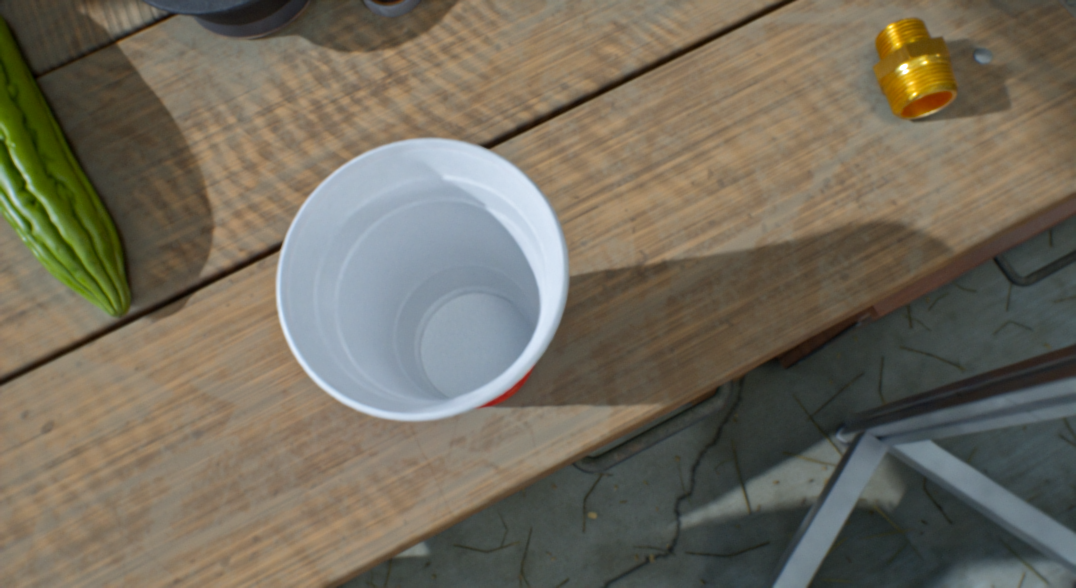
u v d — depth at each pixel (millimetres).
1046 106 314
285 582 279
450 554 1094
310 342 199
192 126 339
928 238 301
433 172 217
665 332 297
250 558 282
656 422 1129
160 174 332
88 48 357
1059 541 917
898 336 1142
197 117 340
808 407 1120
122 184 332
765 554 1065
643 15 340
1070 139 309
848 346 1143
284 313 194
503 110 330
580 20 341
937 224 302
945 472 949
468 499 283
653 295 302
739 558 1066
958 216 303
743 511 1084
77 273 296
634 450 421
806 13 335
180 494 291
